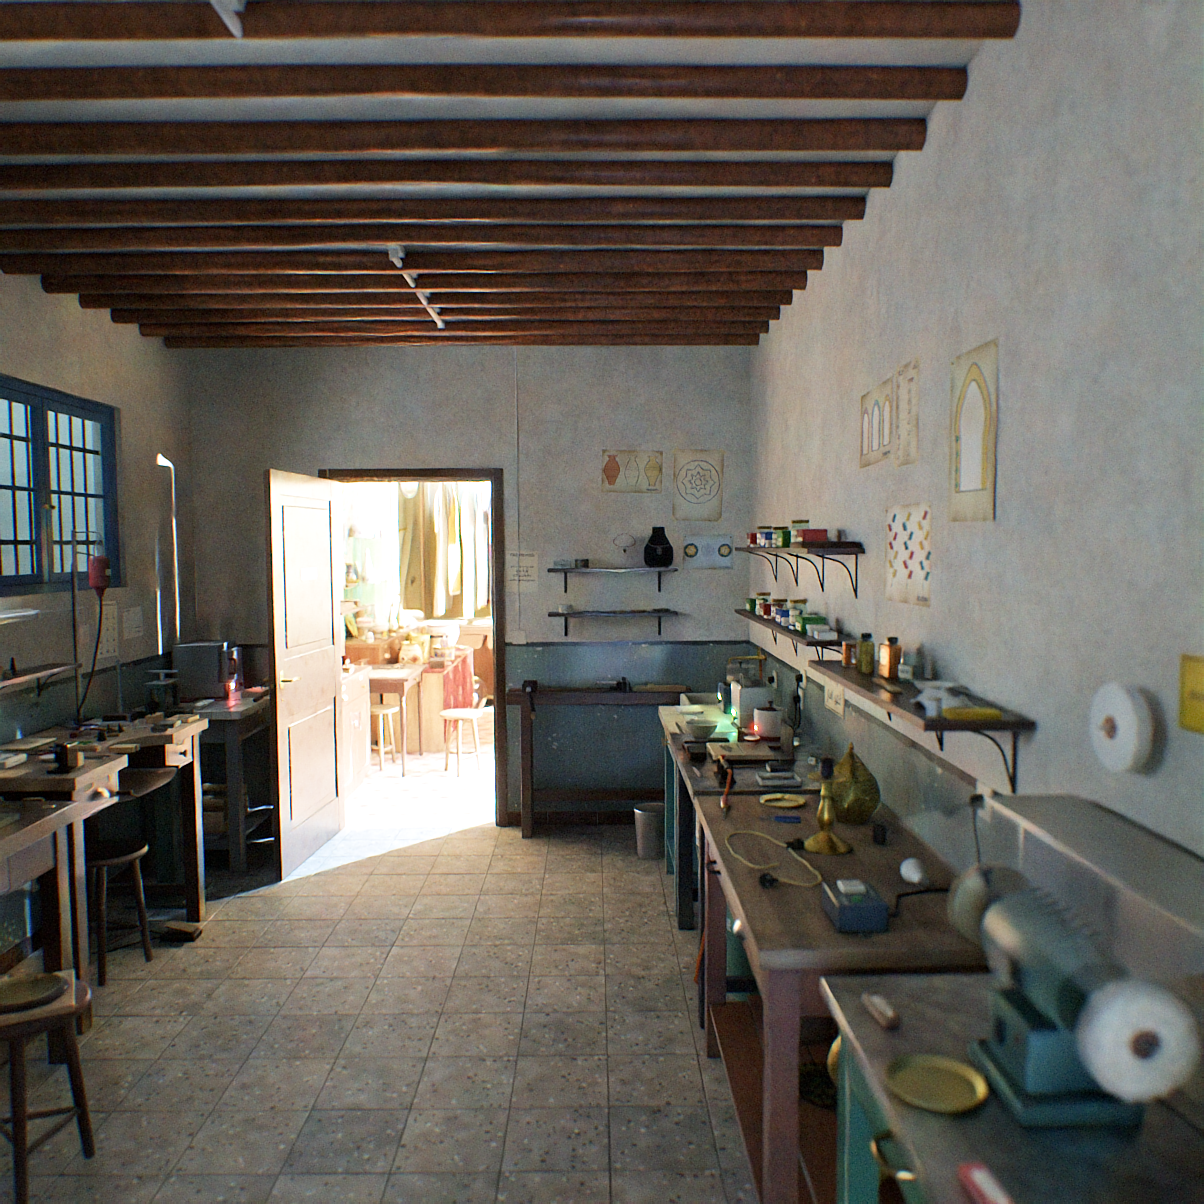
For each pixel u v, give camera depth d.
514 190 3.217
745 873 2.454
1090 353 1.803
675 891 4.389
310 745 5.282
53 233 3.530
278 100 2.548
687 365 5.693
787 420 4.619
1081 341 1.836
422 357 5.670
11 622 3.846
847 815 2.861
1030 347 2.051
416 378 5.677
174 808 4.625
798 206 3.268
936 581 2.629
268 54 2.307
